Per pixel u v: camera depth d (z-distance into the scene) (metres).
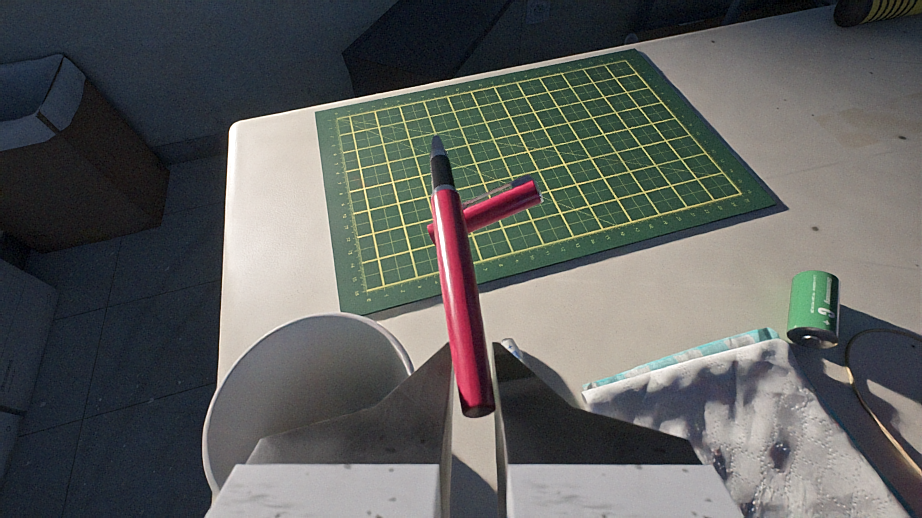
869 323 0.281
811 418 0.240
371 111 0.412
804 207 0.336
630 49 0.460
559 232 0.326
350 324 0.177
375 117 0.407
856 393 0.255
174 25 1.087
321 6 1.148
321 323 0.176
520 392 0.101
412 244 0.323
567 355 0.274
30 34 1.018
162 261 1.191
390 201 0.347
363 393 0.240
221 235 1.238
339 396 0.231
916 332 0.277
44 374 1.017
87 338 1.067
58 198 1.082
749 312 0.287
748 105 0.407
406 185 0.357
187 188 1.345
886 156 0.365
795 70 0.436
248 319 0.293
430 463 0.078
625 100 0.412
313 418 0.220
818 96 0.412
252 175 0.371
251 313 0.296
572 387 0.262
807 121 0.392
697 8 1.498
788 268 0.306
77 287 1.150
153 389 0.990
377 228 0.332
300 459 0.078
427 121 0.402
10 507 0.862
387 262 0.314
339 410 0.240
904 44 0.457
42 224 1.131
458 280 0.125
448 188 0.154
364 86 0.855
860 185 0.348
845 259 0.309
